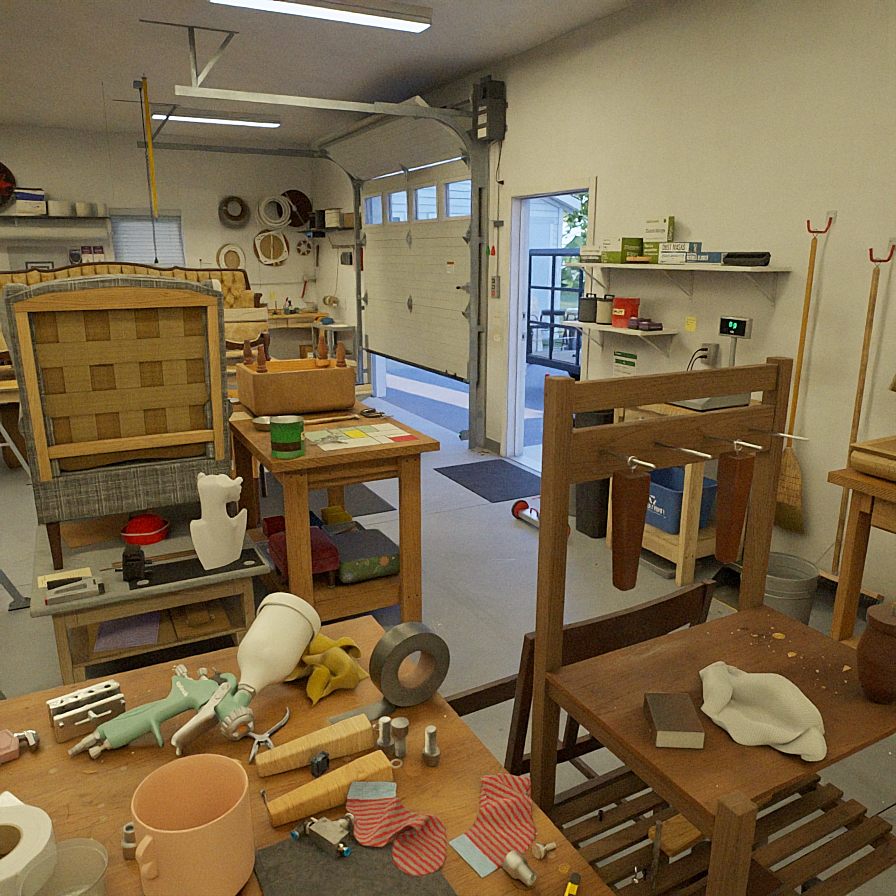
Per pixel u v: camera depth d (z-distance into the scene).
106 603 2.535
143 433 2.829
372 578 3.233
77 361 2.619
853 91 3.044
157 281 2.616
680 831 1.284
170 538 3.054
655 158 4.095
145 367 2.742
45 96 6.466
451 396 8.478
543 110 4.955
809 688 1.225
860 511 2.574
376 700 1.428
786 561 3.111
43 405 2.615
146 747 1.287
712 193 3.770
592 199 4.597
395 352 7.507
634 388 1.230
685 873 1.217
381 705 1.411
